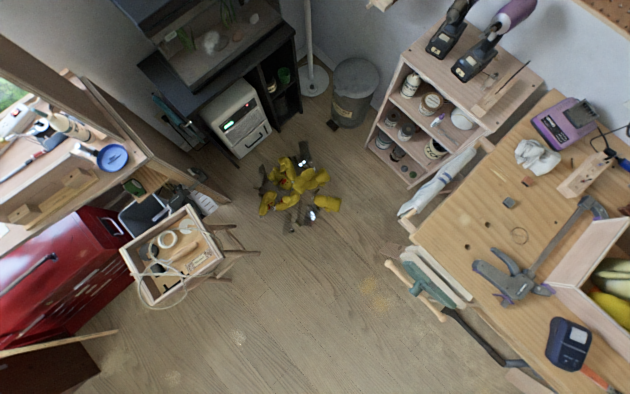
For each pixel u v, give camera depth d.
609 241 0.697
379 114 1.319
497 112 0.879
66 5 0.824
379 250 1.616
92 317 1.433
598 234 0.745
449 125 1.130
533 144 0.803
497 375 1.481
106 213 1.357
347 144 1.772
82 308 1.445
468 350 1.507
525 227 0.798
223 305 1.551
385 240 1.637
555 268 0.770
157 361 1.485
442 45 0.868
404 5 1.110
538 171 0.820
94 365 1.466
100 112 0.882
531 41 0.859
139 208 1.452
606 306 0.683
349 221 1.661
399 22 1.189
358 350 1.504
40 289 1.089
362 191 1.703
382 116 1.376
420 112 1.135
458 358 1.498
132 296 1.558
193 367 1.480
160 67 1.091
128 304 1.548
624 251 0.782
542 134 0.847
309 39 1.491
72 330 1.421
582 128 0.816
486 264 0.743
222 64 1.062
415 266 0.775
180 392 1.453
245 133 1.511
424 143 1.380
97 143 0.873
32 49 0.842
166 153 1.091
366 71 1.448
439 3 0.995
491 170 0.836
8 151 0.866
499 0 0.845
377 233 1.646
